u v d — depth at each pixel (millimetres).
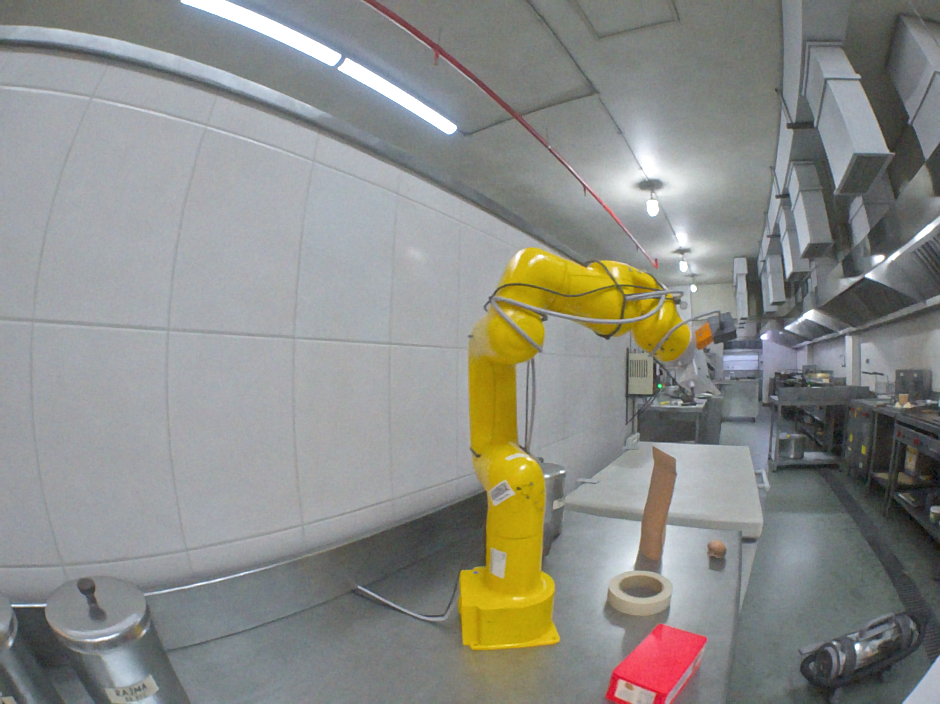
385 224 701
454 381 864
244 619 397
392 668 382
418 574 654
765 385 9760
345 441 621
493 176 4251
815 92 1418
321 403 586
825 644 734
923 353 2104
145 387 355
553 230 6088
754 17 1418
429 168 783
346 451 621
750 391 7194
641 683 295
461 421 881
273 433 511
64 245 251
